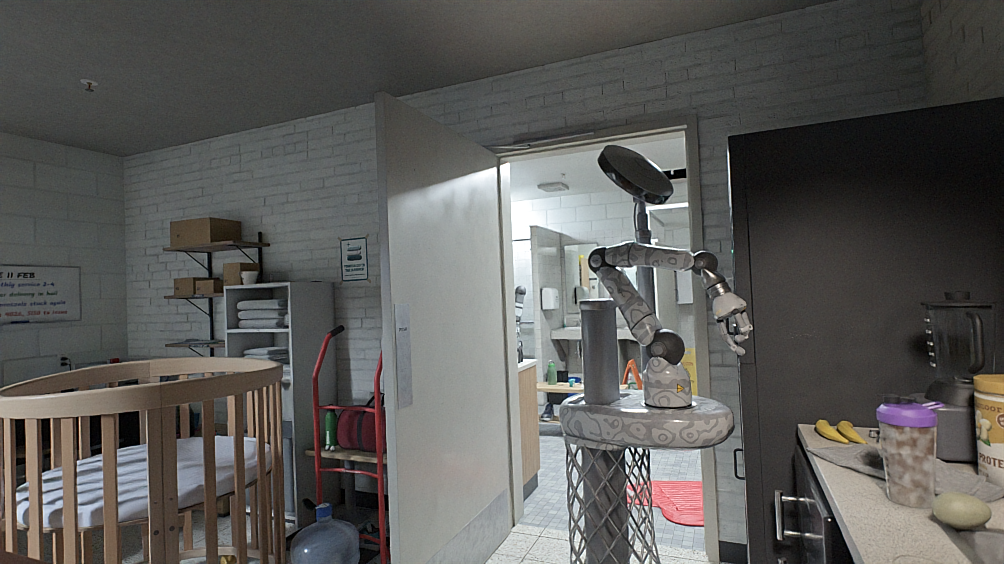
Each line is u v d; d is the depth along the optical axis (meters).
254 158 3.756
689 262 1.487
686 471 3.757
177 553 1.802
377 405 2.223
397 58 2.742
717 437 1.445
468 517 2.454
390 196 1.998
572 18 2.409
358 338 3.389
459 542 2.362
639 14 2.399
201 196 3.976
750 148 1.676
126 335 4.298
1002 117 1.431
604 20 2.440
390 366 1.968
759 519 1.660
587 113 2.800
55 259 3.869
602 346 1.643
